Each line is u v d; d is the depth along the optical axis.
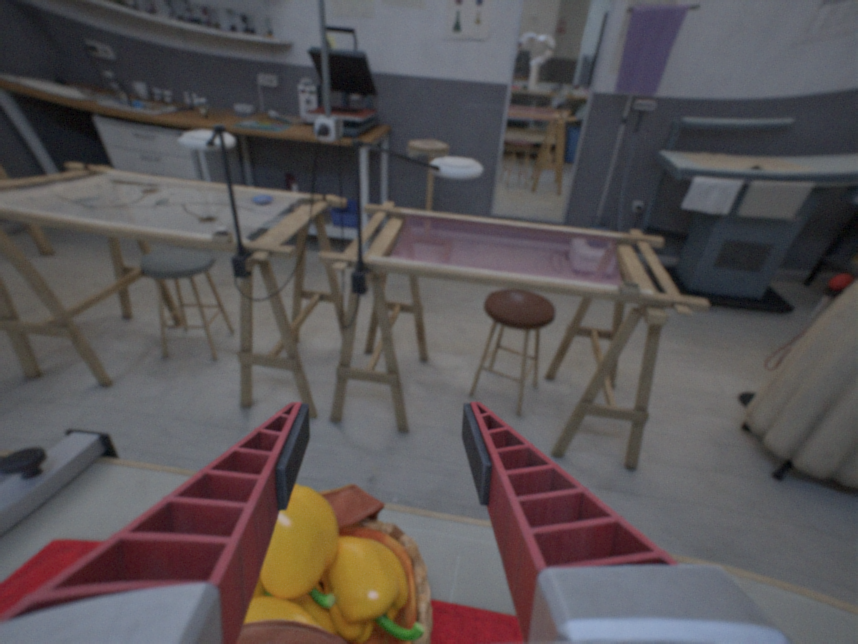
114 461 0.706
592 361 2.597
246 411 2.084
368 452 1.929
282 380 2.279
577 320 2.224
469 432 0.127
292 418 0.123
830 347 1.736
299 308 2.427
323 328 2.692
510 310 1.972
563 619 0.064
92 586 0.070
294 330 2.118
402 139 3.635
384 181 3.760
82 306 2.161
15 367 2.247
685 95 3.216
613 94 3.269
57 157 3.676
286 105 3.630
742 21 3.014
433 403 2.210
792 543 1.732
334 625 0.444
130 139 3.270
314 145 3.761
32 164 3.536
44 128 3.601
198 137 1.691
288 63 3.472
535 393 2.326
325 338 2.608
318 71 3.108
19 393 2.106
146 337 2.502
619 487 1.868
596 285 1.541
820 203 3.469
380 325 1.756
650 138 3.379
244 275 1.606
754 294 3.245
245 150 3.796
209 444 1.910
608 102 3.298
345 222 3.423
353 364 2.424
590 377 2.471
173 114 3.304
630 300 1.509
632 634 0.063
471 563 0.607
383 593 0.422
